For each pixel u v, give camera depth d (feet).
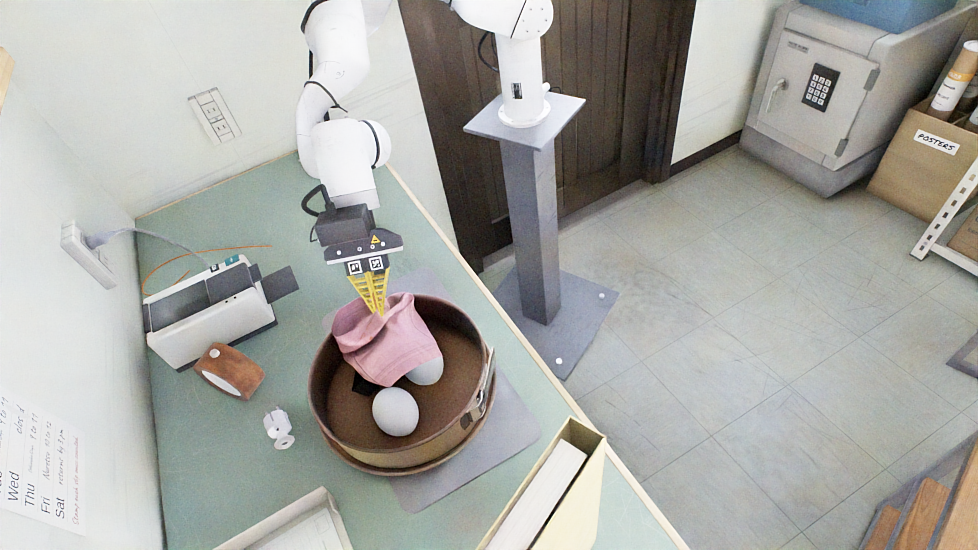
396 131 4.829
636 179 7.324
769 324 5.568
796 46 5.960
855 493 4.387
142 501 2.410
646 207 7.011
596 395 5.345
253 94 4.019
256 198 4.013
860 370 5.080
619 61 5.862
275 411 2.595
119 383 2.735
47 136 3.377
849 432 4.717
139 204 4.123
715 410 5.046
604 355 5.635
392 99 4.607
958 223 5.691
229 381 2.584
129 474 2.417
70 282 2.756
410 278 3.184
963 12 5.398
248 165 4.355
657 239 6.606
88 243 2.966
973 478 2.962
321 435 2.596
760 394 5.080
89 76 3.445
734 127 7.352
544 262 5.185
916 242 5.967
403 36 4.296
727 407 5.047
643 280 6.216
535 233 4.877
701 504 4.518
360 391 2.634
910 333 5.251
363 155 2.420
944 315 5.322
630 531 2.099
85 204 3.434
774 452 4.705
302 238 3.613
